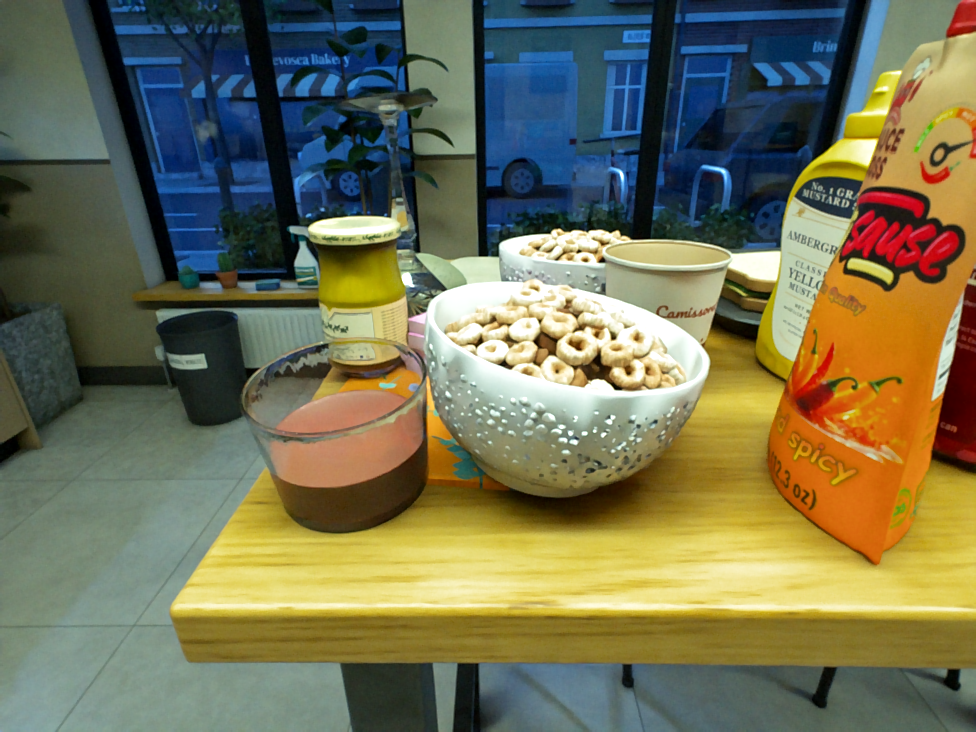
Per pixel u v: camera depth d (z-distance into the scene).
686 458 0.289
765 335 0.388
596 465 0.215
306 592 0.209
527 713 1.101
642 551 0.226
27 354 2.144
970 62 0.177
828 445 0.228
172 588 1.423
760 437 0.307
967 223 0.171
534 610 0.201
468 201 2.210
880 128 0.296
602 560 0.222
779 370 0.372
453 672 1.186
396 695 0.266
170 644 1.267
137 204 2.331
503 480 0.255
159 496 1.785
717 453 0.293
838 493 0.226
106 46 2.134
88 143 2.147
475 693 1.022
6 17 1.977
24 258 2.344
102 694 1.160
